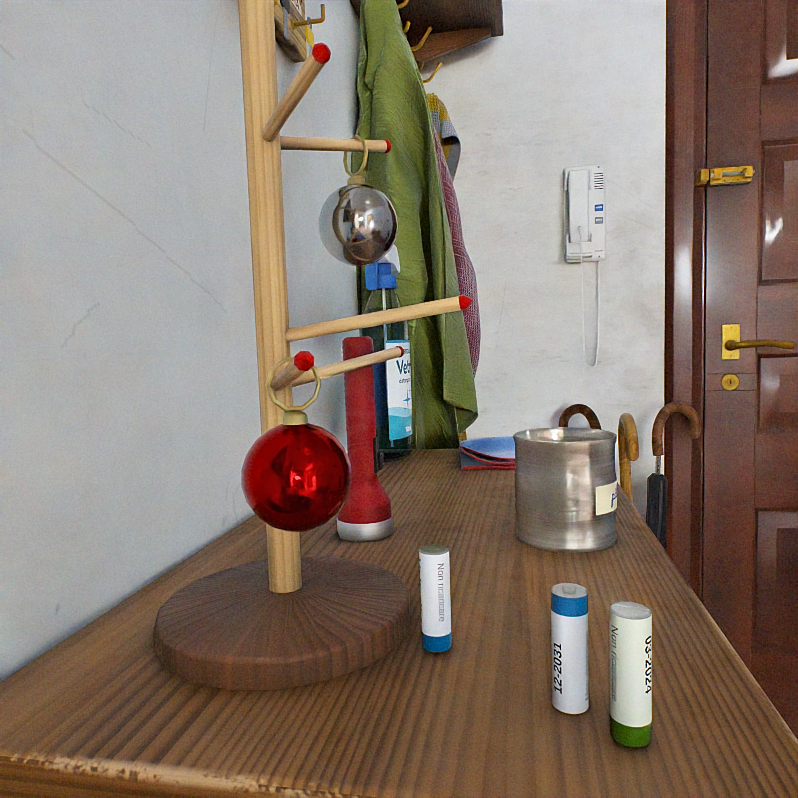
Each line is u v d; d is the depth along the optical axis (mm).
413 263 941
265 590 336
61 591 350
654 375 1558
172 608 329
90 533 374
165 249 459
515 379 1624
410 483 671
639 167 1520
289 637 289
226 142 559
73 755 235
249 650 280
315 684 278
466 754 227
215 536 527
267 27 309
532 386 1617
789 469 1519
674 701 256
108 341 393
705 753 223
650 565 408
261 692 273
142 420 427
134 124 424
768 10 1448
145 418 431
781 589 1552
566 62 1530
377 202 340
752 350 1510
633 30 1494
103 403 388
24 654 323
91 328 378
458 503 581
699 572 1572
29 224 331
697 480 1550
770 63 1457
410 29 1475
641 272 1541
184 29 491
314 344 791
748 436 1530
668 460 1560
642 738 224
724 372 1527
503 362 1626
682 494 1556
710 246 1507
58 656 312
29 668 301
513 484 650
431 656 299
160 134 455
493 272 1610
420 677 281
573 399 1601
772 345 1447
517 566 414
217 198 540
